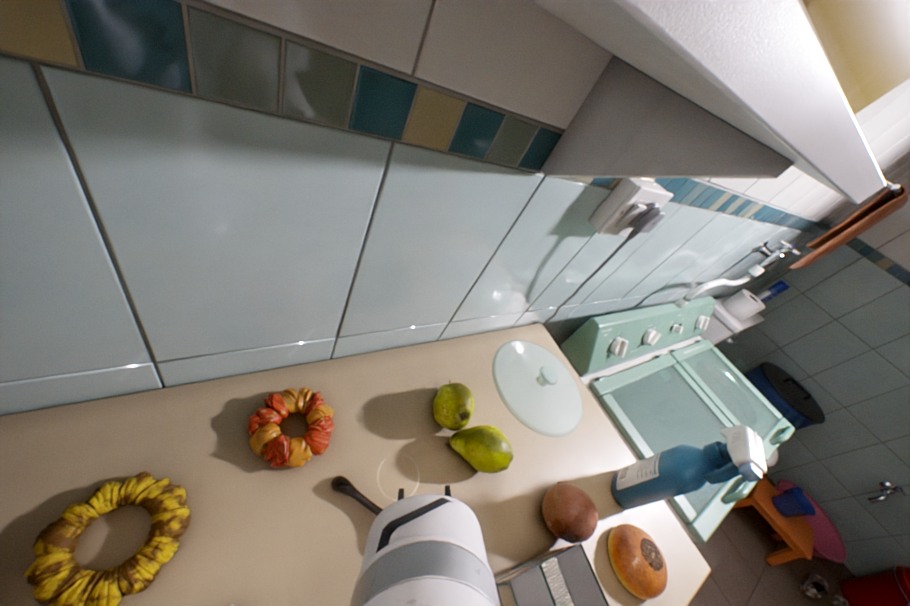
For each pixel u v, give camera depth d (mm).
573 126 345
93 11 163
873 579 1686
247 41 195
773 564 1666
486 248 465
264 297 360
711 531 642
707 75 81
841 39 146
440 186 342
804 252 1677
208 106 211
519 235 474
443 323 592
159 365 373
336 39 212
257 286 344
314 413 427
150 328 328
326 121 248
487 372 626
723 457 443
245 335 394
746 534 1753
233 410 414
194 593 305
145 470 346
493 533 444
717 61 78
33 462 318
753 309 1432
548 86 304
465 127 301
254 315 375
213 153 233
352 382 503
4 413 334
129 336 325
